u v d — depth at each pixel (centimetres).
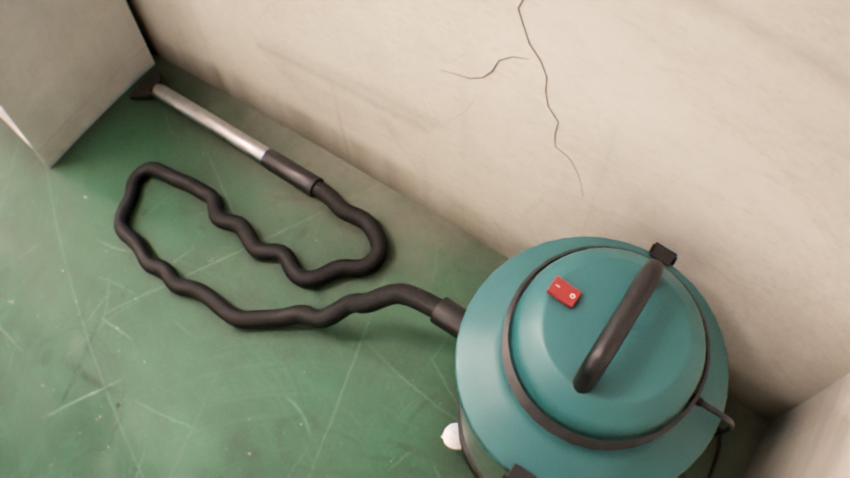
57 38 108.1
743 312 85.6
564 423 62.2
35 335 109.5
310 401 106.1
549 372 61.6
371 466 101.7
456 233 119.8
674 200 76.7
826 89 49.5
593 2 59.2
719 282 83.9
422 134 100.6
